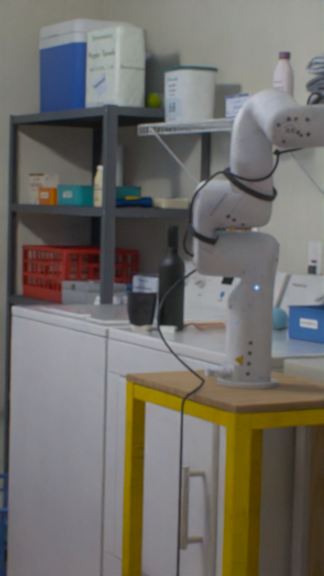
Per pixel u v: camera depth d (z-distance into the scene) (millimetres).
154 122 4916
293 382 2751
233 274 2670
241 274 2664
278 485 3083
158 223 4917
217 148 4534
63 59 4867
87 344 3722
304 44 4067
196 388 2588
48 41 4981
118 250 4894
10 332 5208
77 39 4774
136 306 3519
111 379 3589
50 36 4966
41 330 4011
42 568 4023
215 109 4543
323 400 2523
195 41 4660
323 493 3093
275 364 3054
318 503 3088
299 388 2666
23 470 4149
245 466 2448
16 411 4196
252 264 2641
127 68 4506
